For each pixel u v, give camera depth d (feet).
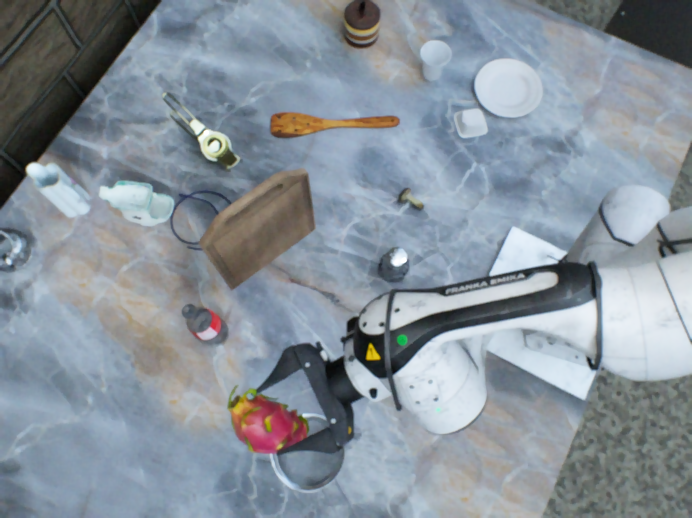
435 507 3.644
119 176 4.336
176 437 3.771
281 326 3.993
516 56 4.660
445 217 4.238
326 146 4.413
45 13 4.753
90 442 3.761
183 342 3.959
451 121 4.479
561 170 4.354
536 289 1.814
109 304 4.039
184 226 4.215
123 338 3.967
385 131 4.452
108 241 4.180
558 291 1.768
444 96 4.547
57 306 4.035
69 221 4.227
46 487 3.678
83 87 5.577
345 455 3.738
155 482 3.688
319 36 4.717
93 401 3.840
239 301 4.046
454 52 4.671
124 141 4.425
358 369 2.399
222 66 4.629
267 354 3.935
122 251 4.157
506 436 3.774
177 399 3.844
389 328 1.938
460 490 3.675
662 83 4.585
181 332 3.980
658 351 1.706
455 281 4.091
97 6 5.245
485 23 4.757
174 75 4.604
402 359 1.937
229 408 2.614
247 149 4.405
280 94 4.551
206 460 3.728
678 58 6.013
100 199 4.280
